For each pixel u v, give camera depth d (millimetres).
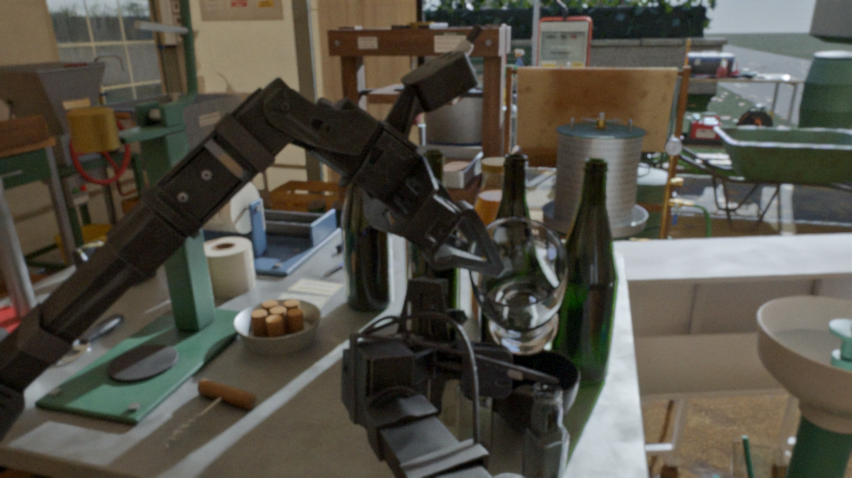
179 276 881
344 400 513
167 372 809
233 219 1138
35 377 353
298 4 3722
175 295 896
